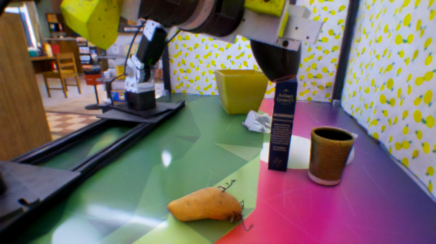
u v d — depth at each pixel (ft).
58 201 1.375
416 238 1.142
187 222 1.234
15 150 3.040
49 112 11.299
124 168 1.743
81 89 16.522
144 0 0.473
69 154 1.942
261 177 1.652
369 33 2.676
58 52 14.455
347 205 1.373
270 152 1.696
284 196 1.451
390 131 2.060
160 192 1.475
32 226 1.188
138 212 1.299
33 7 28.459
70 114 11.026
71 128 9.289
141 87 2.690
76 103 12.941
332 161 1.452
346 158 1.460
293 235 1.157
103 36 0.480
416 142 1.694
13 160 1.642
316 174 1.552
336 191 1.502
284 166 1.704
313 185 1.564
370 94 2.525
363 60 2.792
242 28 0.767
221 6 0.616
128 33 10.630
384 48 2.302
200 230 1.182
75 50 21.597
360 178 1.648
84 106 12.371
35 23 29.268
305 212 1.315
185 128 2.550
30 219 1.211
